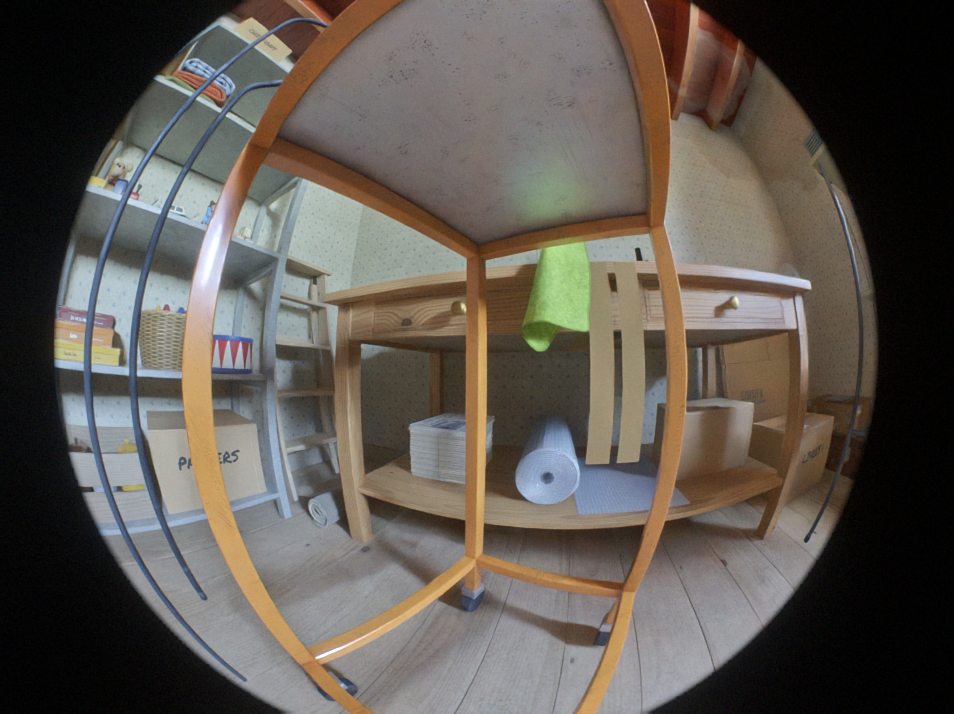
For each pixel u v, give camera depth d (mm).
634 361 429
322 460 1317
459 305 562
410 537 708
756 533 257
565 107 147
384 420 1477
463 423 879
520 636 283
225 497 115
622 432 423
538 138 194
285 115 112
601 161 210
